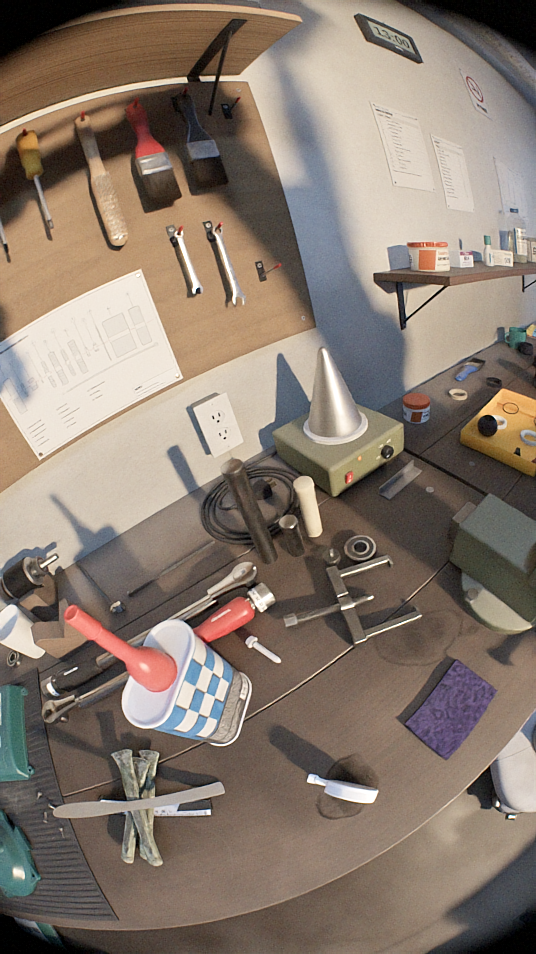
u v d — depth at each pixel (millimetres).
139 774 250
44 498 509
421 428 735
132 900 111
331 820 201
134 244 376
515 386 785
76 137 209
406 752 242
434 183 563
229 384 612
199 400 586
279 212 454
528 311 1180
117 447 551
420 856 451
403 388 895
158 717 195
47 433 449
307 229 513
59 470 505
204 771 269
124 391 494
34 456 451
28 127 147
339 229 542
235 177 379
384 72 280
